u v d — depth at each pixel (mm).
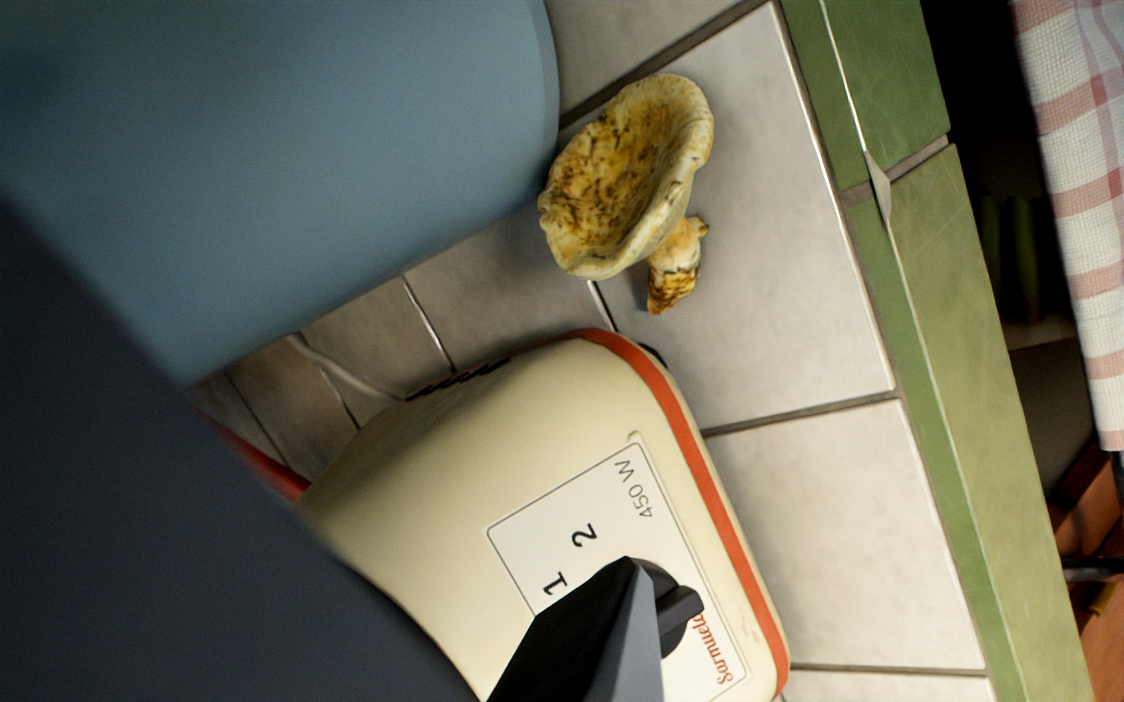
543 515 300
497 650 308
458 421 310
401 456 313
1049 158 329
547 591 308
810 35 240
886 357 286
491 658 309
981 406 304
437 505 299
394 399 445
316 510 324
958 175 285
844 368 295
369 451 343
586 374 305
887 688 379
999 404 312
